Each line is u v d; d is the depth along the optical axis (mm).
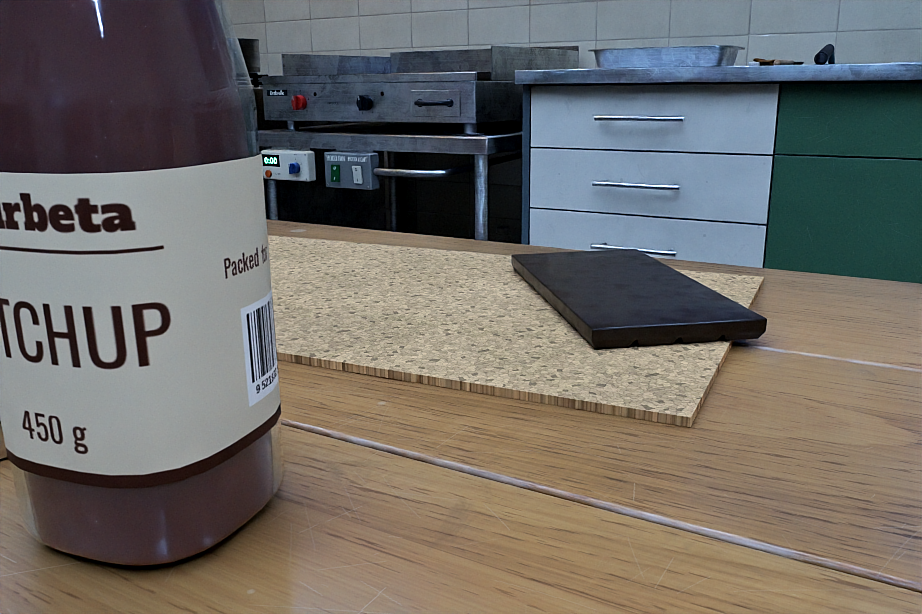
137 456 207
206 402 214
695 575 217
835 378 357
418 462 284
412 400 339
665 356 376
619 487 264
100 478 209
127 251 193
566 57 2336
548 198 1970
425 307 463
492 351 386
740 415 319
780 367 371
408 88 2017
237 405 226
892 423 310
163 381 204
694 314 401
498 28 2577
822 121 1621
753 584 212
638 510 250
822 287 511
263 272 234
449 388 351
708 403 331
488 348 390
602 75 1788
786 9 2145
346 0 2845
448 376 354
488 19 2587
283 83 2218
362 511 252
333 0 2873
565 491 262
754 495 258
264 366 238
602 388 338
